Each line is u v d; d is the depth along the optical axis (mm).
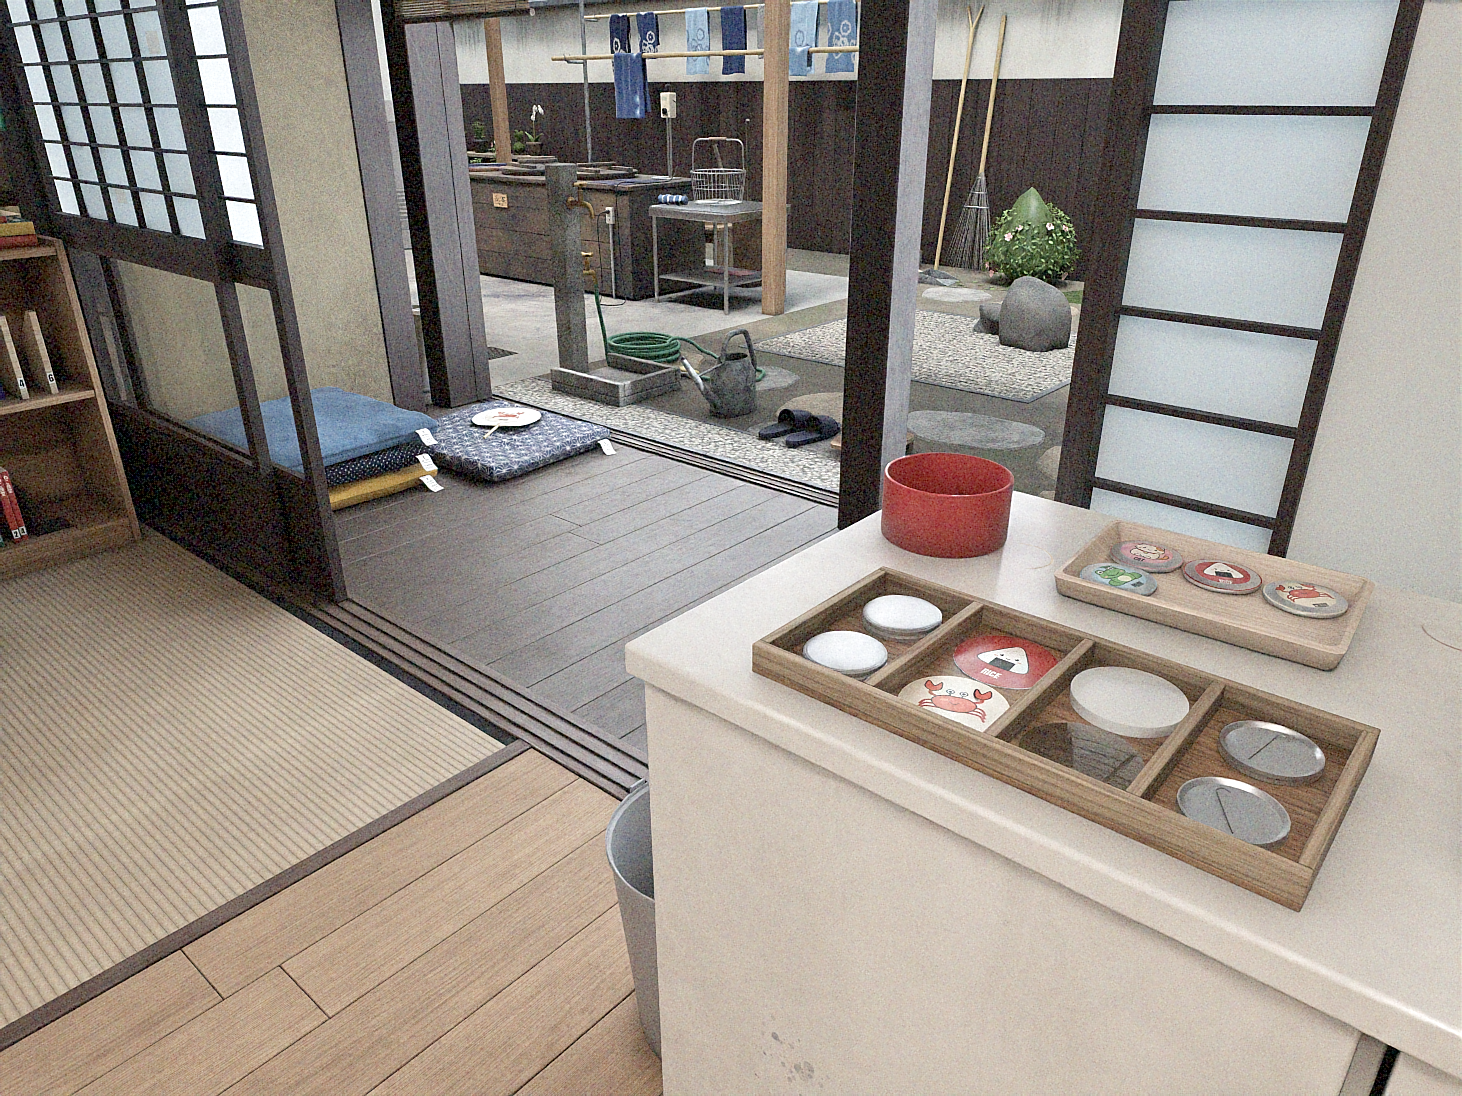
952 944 616
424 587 2454
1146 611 741
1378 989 442
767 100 4967
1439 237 779
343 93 3206
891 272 2403
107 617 2320
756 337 4902
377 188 3371
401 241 3488
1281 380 890
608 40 8166
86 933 1450
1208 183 878
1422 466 835
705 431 3556
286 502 2396
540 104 8897
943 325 5115
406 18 3204
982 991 612
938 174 6672
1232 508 948
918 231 2439
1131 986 538
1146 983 531
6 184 4218
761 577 816
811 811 662
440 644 2193
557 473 3180
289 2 3012
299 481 2301
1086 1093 583
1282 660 695
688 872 779
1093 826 540
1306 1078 488
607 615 2321
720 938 779
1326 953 460
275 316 2122
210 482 2580
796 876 694
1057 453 3312
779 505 2929
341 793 1737
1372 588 754
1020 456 3308
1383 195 793
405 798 1724
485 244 6446
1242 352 903
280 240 2042
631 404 3864
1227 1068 515
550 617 2312
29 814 1689
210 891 1526
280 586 2452
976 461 910
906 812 606
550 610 2343
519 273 6316
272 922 1468
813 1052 747
